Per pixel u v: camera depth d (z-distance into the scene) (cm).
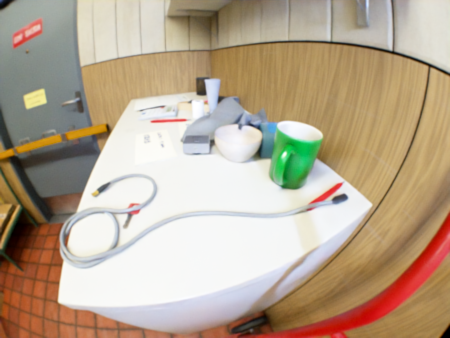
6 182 75.1
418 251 10.6
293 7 29.0
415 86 11.1
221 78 85.0
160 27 76.5
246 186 28.3
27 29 45.8
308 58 31.4
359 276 22.5
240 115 38.3
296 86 37.9
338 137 29.1
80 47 66.4
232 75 71.9
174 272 15.9
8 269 55.1
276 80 44.8
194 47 88.3
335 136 29.8
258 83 54.1
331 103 29.1
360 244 24.0
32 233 98.1
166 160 35.4
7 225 68.4
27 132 80.8
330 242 20.4
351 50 20.5
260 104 55.9
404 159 15.8
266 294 27.6
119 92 88.6
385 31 12.3
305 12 26.6
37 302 48.6
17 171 82.8
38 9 42.2
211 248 18.7
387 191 19.4
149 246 18.6
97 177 30.0
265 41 44.4
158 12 71.2
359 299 20.4
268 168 32.6
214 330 63.7
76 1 49.5
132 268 15.8
